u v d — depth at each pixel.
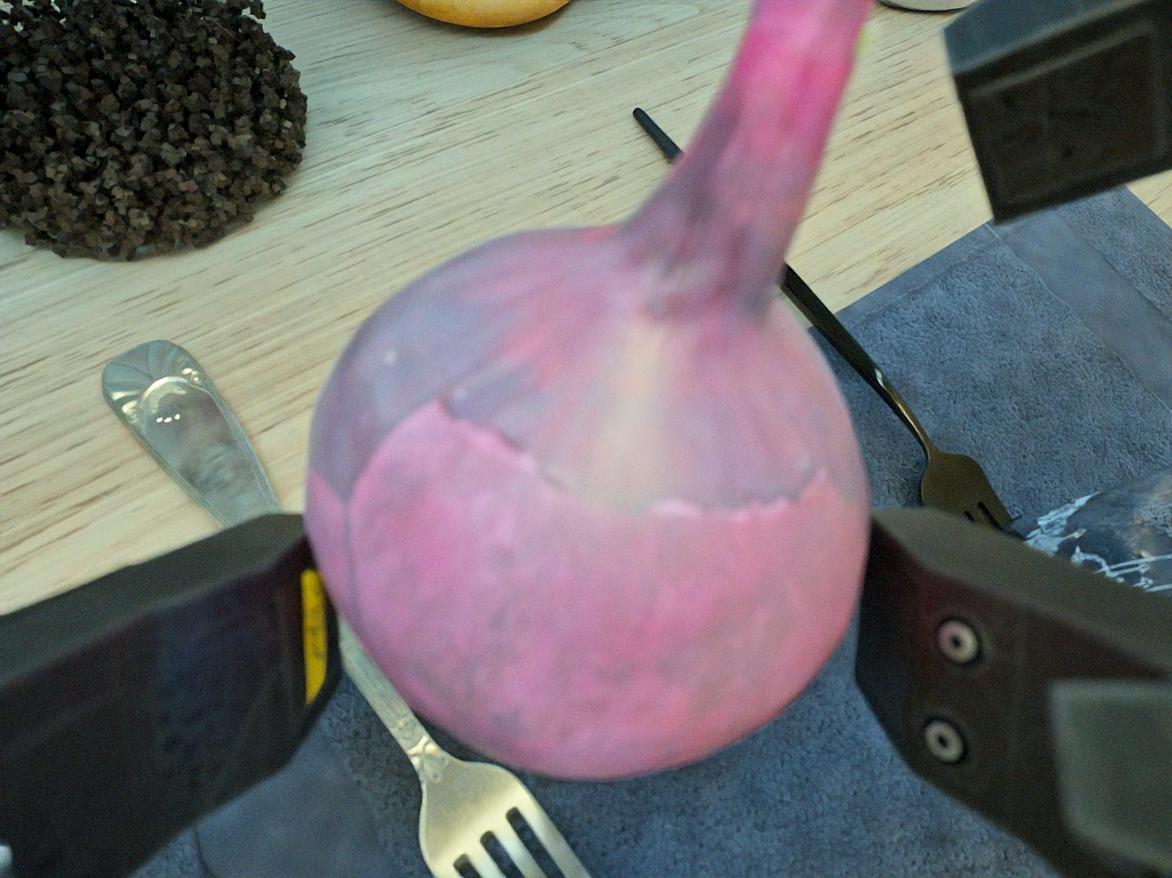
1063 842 0.070
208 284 0.214
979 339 0.245
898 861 0.176
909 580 0.085
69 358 0.199
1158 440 0.239
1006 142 0.088
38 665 0.062
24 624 0.069
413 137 0.247
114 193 0.199
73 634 0.067
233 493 0.186
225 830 0.158
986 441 0.229
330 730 0.169
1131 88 0.080
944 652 0.080
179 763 0.077
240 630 0.081
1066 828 0.070
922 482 0.211
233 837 0.158
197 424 0.194
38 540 0.179
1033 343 0.247
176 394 0.197
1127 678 0.063
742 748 0.181
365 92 0.252
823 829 0.176
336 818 0.162
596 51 0.278
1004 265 0.260
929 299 0.248
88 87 0.227
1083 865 0.068
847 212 0.264
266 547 0.089
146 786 0.073
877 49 0.304
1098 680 0.066
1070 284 0.261
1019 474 0.225
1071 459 0.231
